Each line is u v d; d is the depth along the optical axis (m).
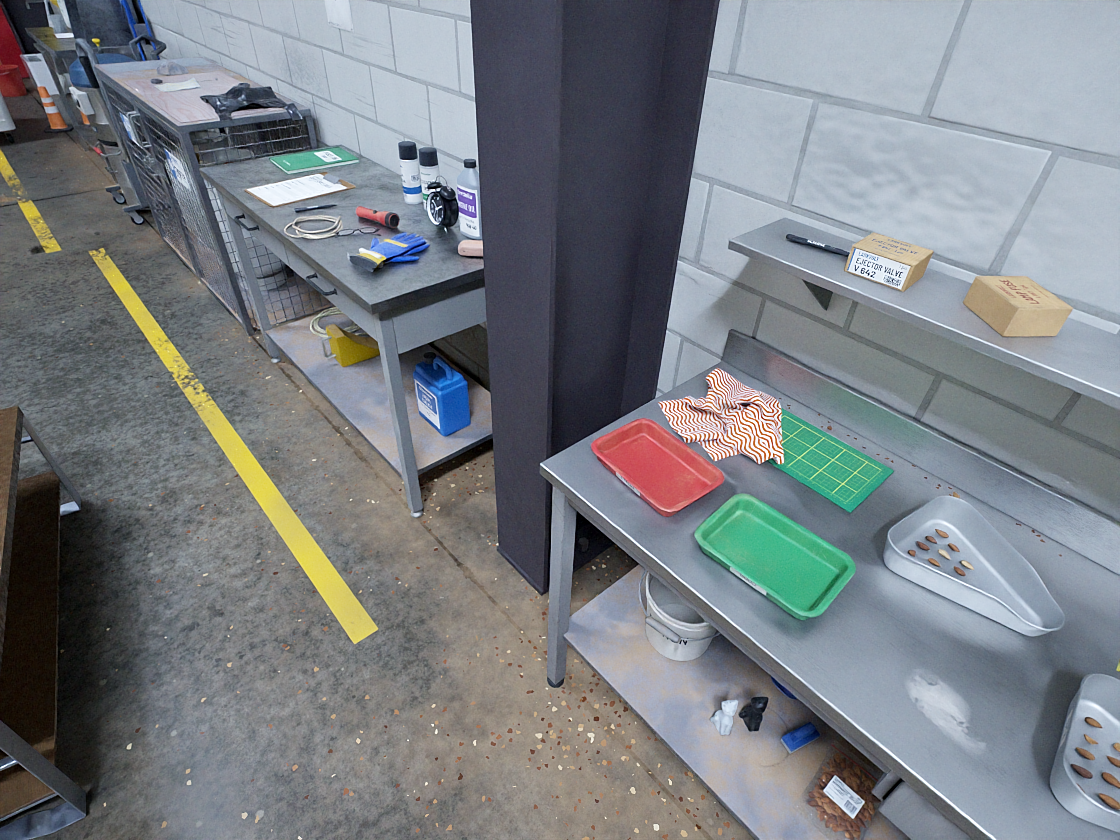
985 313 0.986
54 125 5.718
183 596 1.962
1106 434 1.042
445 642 1.873
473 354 2.656
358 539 2.166
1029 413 1.119
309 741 1.637
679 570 1.055
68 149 5.348
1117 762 0.825
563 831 1.498
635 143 1.435
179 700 1.707
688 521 1.142
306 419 2.661
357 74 2.432
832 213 1.239
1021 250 1.027
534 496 1.775
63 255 3.779
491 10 1.110
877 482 1.238
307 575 2.042
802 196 1.271
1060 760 0.792
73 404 2.680
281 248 2.141
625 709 1.735
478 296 1.919
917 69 1.034
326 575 2.044
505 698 1.746
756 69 1.238
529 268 1.342
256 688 1.742
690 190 1.473
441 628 1.909
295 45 2.737
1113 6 0.837
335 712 1.698
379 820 1.501
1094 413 1.043
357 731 1.661
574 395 1.777
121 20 4.271
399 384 1.884
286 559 2.088
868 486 1.228
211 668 1.782
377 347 2.724
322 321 2.948
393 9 2.078
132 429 2.569
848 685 0.905
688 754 1.398
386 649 1.848
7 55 7.074
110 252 3.835
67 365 2.900
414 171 2.146
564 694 1.762
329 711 1.700
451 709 1.717
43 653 1.628
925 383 1.238
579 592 2.031
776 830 1.287
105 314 3.265
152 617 1.901
